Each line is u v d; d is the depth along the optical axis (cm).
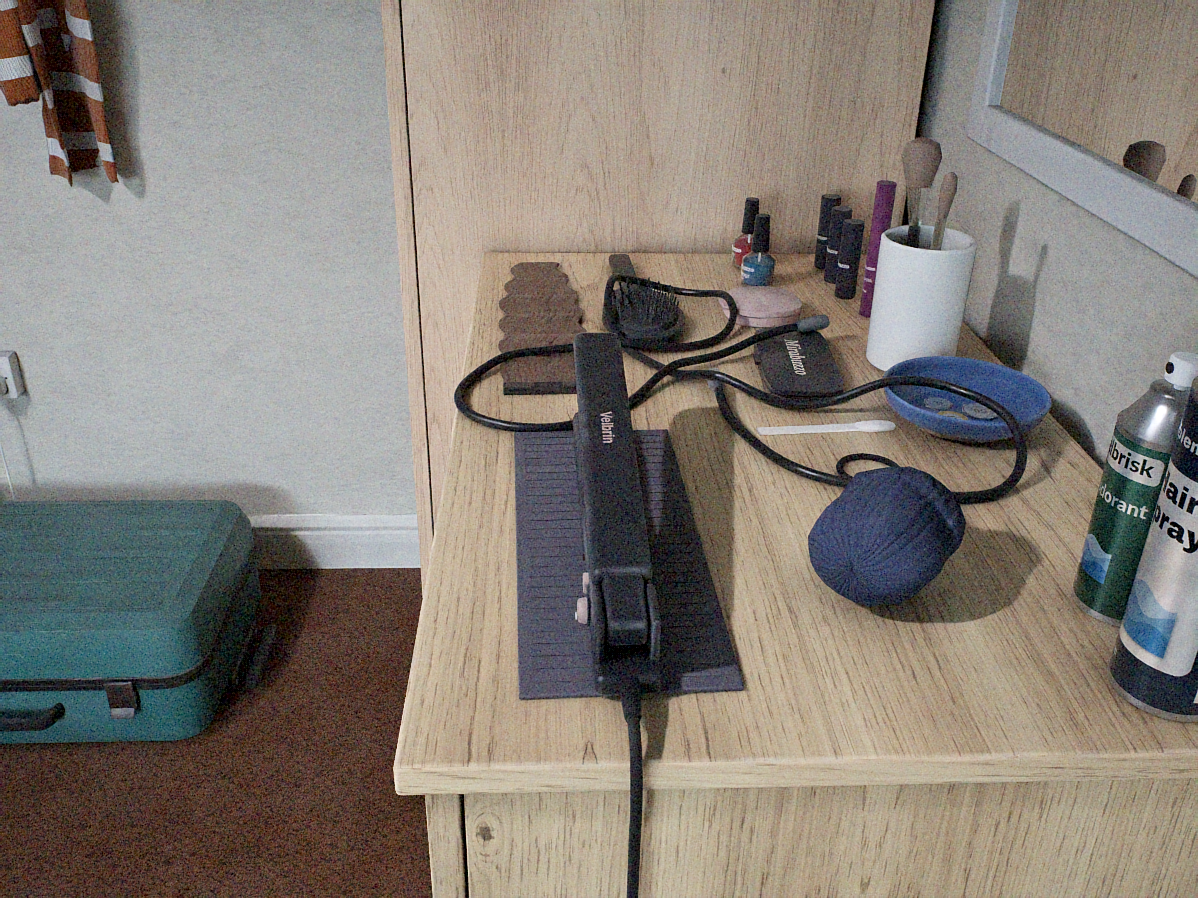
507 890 52.7
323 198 193.5
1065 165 79.3
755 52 107.2
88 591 176.0
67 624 169.5
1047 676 54.3
